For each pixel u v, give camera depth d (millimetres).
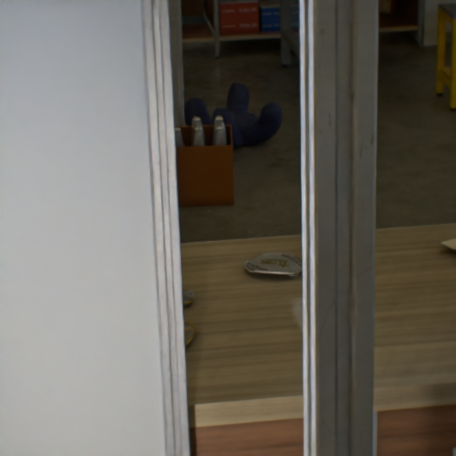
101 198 1547
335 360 627
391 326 1980
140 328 1616
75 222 1553
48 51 1474
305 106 600
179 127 5134
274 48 7647
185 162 5056
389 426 1826
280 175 5454
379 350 1905
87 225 1556
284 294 2104
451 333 1952
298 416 1794
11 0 1447
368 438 646
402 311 2030
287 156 5695
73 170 1529
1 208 1531
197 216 5018
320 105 580
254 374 1845
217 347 1929
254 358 1892
